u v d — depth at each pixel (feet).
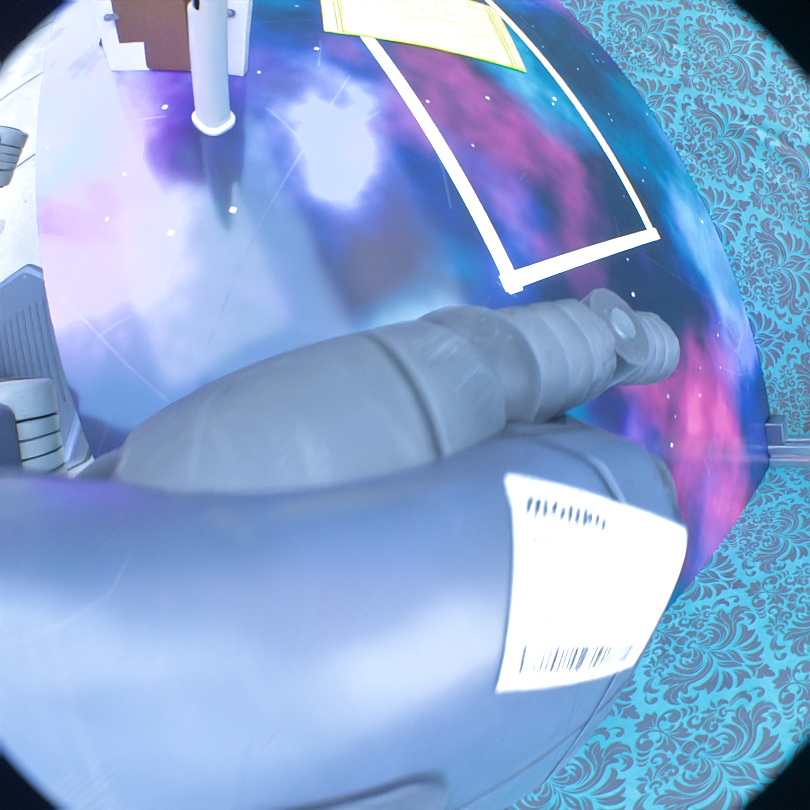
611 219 1.224
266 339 0.875
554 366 0.183
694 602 1.200
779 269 1.259
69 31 0.612
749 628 0.888
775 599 0.900
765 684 0.636
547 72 1.214
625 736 0.827
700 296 1.385
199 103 0.723
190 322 0.823
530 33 1.222
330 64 0.938
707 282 1.419
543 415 0.192
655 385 1.240
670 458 1.258
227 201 0.851
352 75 0.958
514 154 1.109
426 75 1.034
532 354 0.172
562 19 1.330
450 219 1.023
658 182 1.362
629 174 1.293
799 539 1.034
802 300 1.194
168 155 0.799
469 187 1.047
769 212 1.166
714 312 1.420
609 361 0.208
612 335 0.212
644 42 1.169
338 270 0.929
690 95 1.179
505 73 1.139
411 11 1.032
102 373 0.754
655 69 1.242
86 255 0.737
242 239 0.862
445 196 1.023
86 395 0.739
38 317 2.063
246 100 0.861
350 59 0.958
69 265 0.722
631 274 1.233
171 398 0.806
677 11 0.858
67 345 0.724
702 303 1.387
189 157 0.818
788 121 0.781
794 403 1.427
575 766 0.813
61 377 2.136
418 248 0.991
